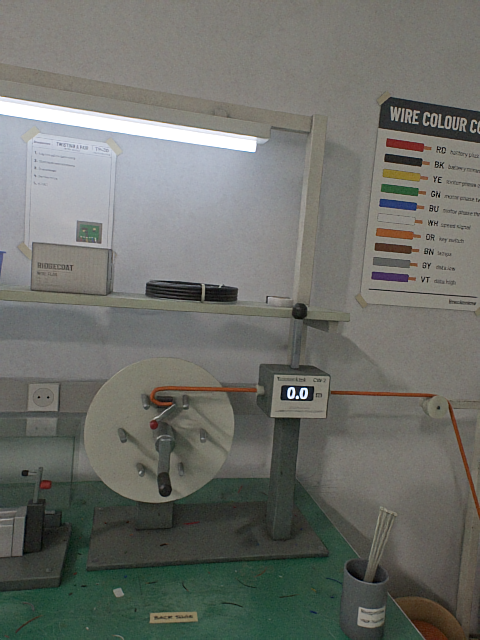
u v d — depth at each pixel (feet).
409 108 4.689
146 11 4.097
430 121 4.751
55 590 2.851
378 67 4.590
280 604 2.877
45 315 4.160
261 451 4.724
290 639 2.614
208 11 4.205
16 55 3.920
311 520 3.892
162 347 4.408
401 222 4.794
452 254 4.953
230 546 3.358
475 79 4.820
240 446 4.665
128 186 4.202
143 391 3.282
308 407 3.304
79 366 4.264
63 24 3.971
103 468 3.276
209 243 4.406
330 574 3.207
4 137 3.957
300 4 4.372
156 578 3.020
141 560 3.123
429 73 4.708
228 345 4.543
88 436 3.232
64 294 3.181
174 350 4.435
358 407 4.907
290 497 3.469
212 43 4.238
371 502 5.049
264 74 4.363
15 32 3.903
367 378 4.897
